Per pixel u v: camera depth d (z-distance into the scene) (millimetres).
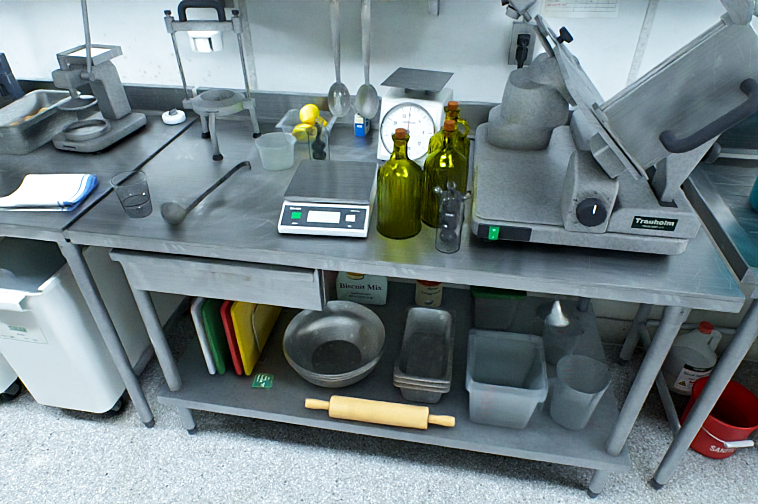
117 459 1734
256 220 1260
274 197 1350
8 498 1626
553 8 1464
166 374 1605
